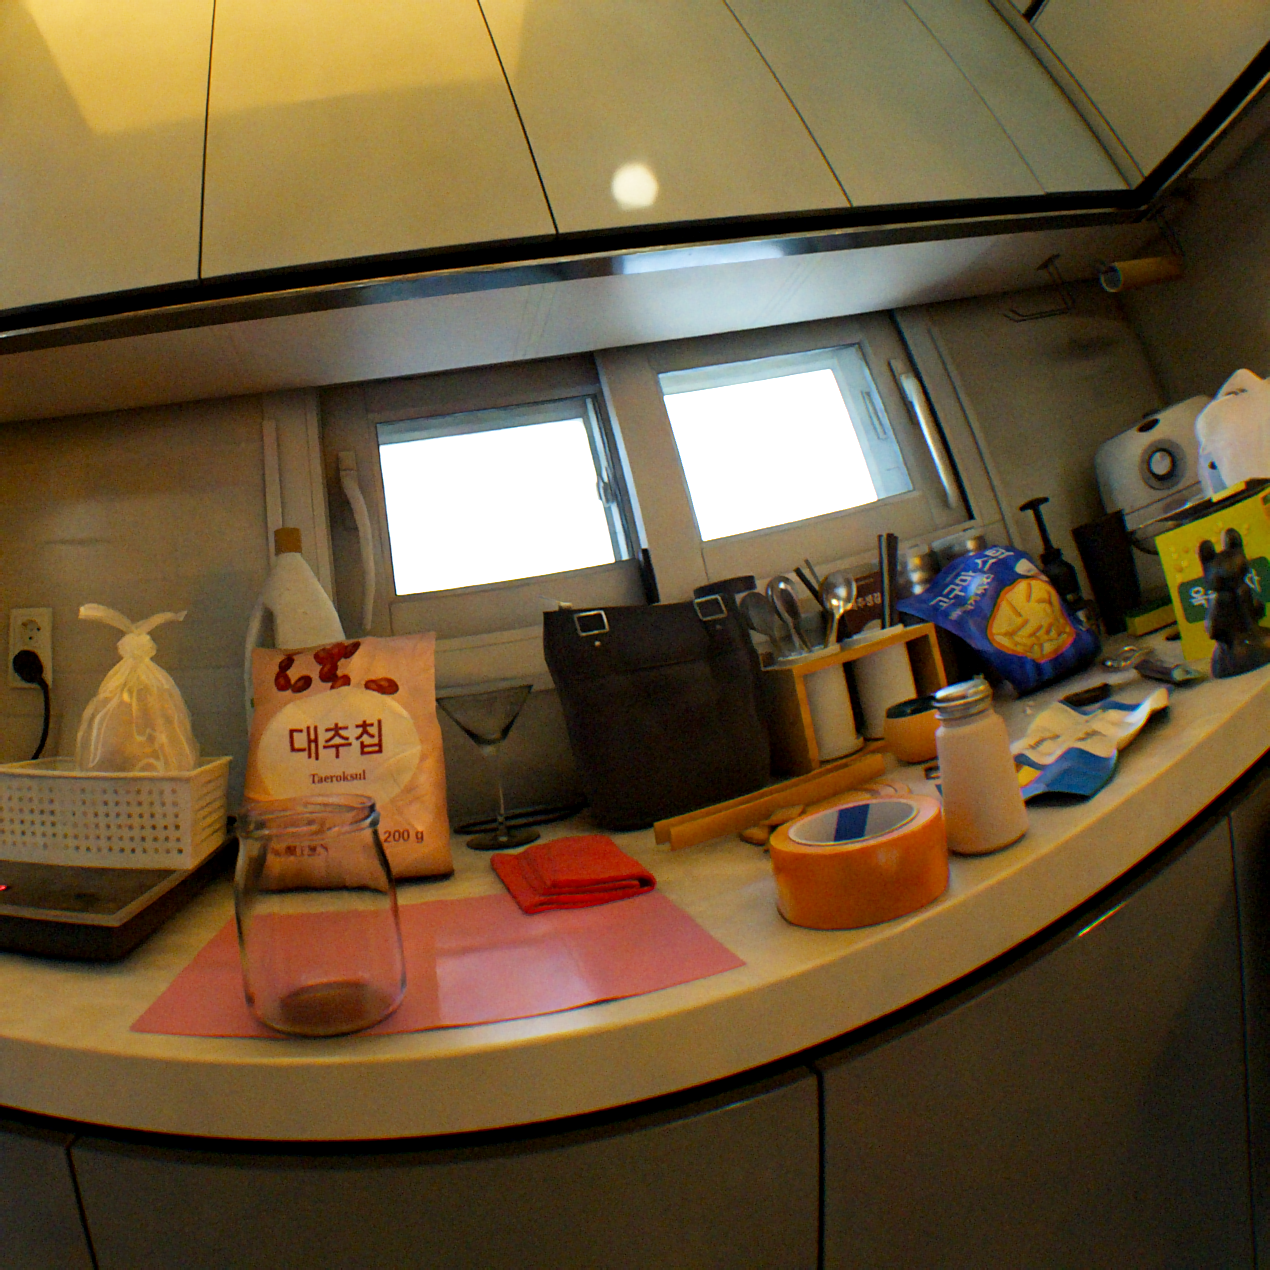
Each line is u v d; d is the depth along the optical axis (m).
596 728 0.628
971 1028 0.195
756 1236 0.155
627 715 0.630
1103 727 0.325
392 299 0.780
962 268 0.931
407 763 0.584
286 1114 0.216
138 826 0.489
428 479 1.170
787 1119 0.194
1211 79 0.538
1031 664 0.546
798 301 0.974
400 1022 0.264
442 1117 0.212
